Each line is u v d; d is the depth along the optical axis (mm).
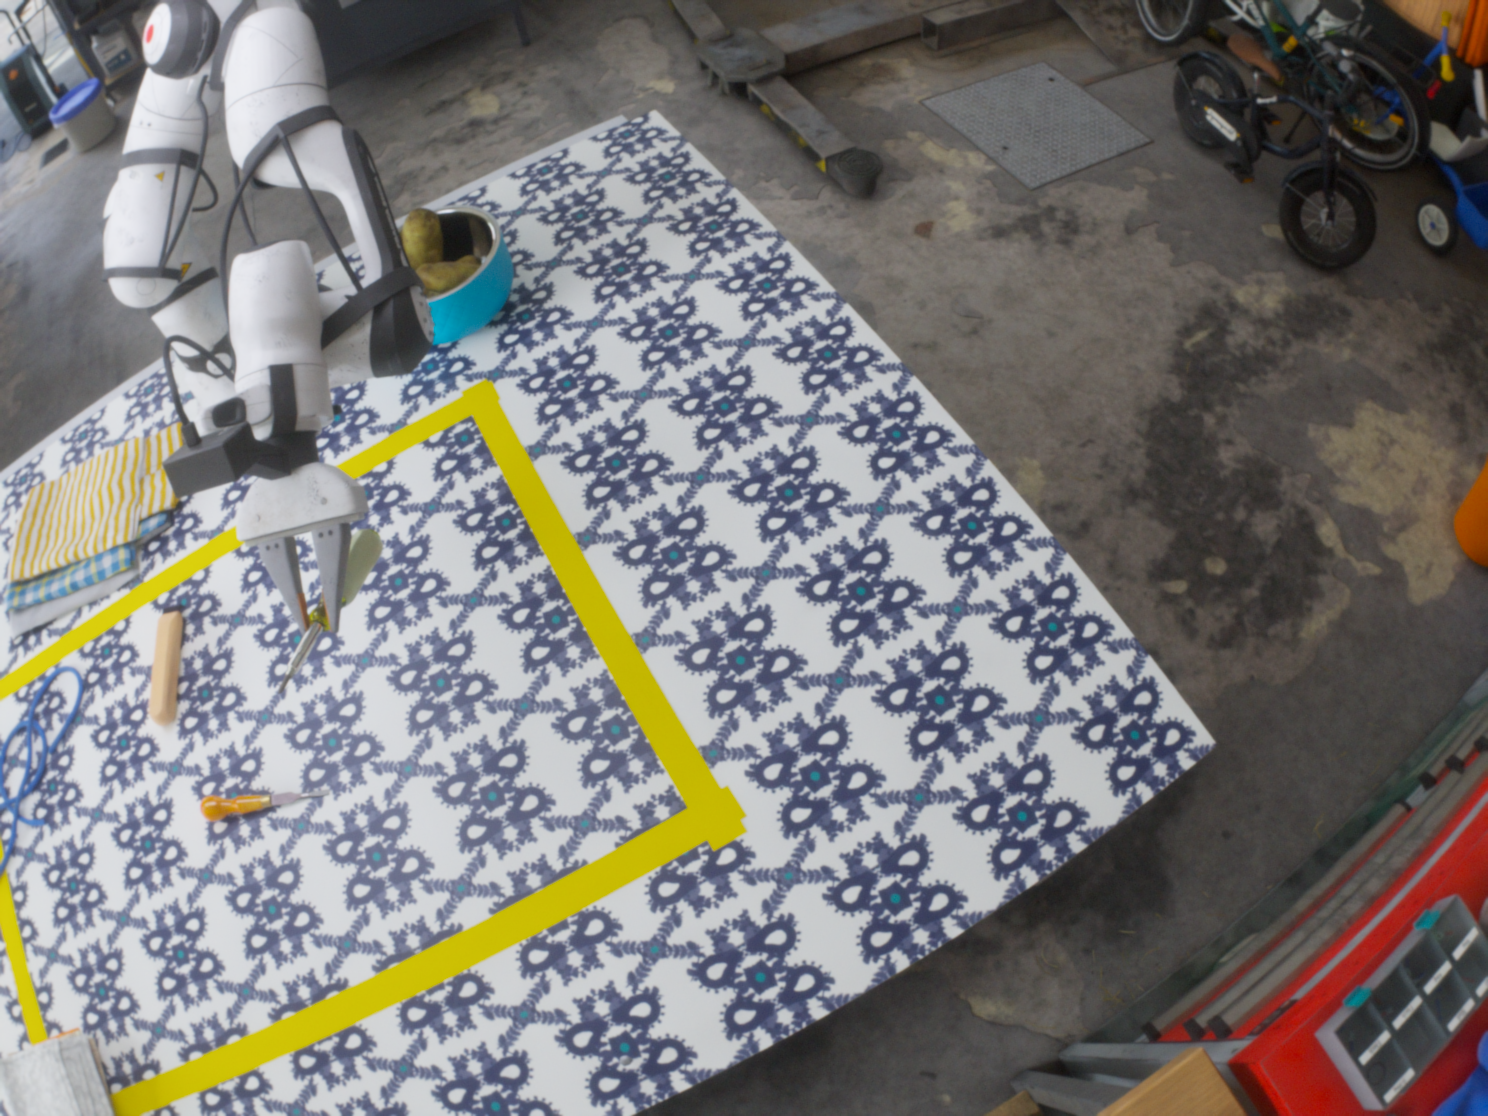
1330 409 2089
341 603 778
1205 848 1630
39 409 2624
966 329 2312
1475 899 710
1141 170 2575
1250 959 1104
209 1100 799
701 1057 812
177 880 935
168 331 1114
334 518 769
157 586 1145
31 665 1104
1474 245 2347
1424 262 2319
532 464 1169
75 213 3238
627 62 3091
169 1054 826
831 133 2612
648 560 1085
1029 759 925
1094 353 2239
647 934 878
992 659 984
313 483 759
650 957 866
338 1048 832
